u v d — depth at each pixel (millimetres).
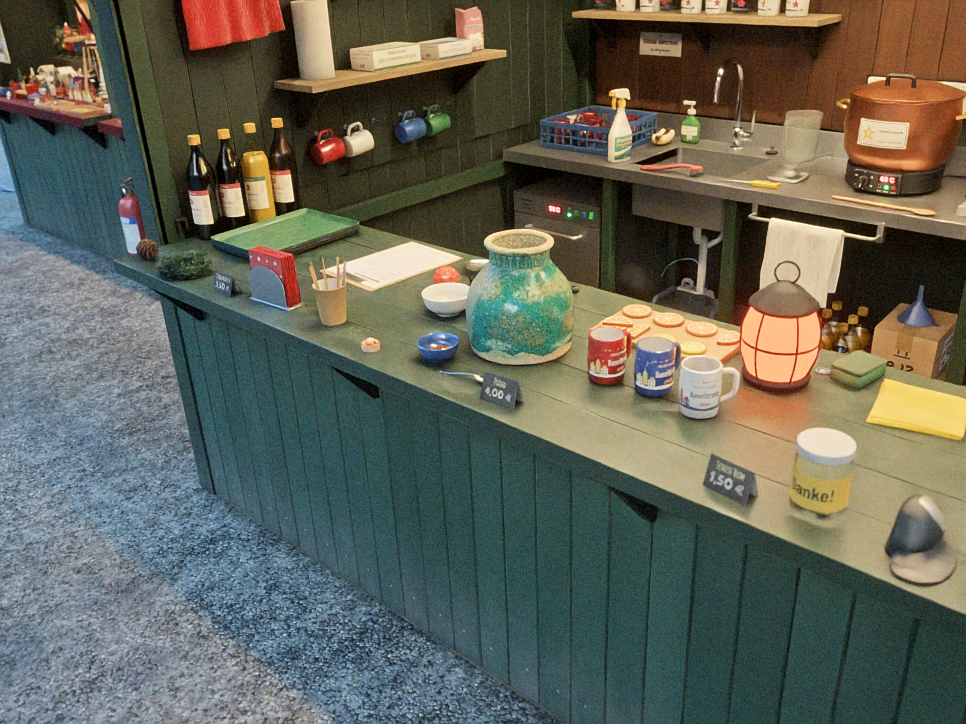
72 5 5920
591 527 1802
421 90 3305
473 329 1848
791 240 2907
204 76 2654
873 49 3151
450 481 2079
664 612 1746
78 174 5283
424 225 3524
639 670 1858
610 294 2157
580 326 1995
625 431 1576
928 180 2835
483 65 3292
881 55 3140
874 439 1519
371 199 3269
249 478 2816
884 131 2772
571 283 2234
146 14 2477
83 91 5118
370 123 3167
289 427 2520
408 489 2214
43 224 5941
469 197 3673
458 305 2040
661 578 1719
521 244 1886
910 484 1397
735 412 1621
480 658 2266
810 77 3334
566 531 1860
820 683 1544
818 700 1560
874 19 3114
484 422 1660
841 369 1694
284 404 2492
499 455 1923
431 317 2075
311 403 2387
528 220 3764
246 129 2692
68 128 5152
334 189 3144
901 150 2774
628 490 1468
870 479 1414
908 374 1726
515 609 2084
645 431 1574
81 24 5529
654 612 1766
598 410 1649
